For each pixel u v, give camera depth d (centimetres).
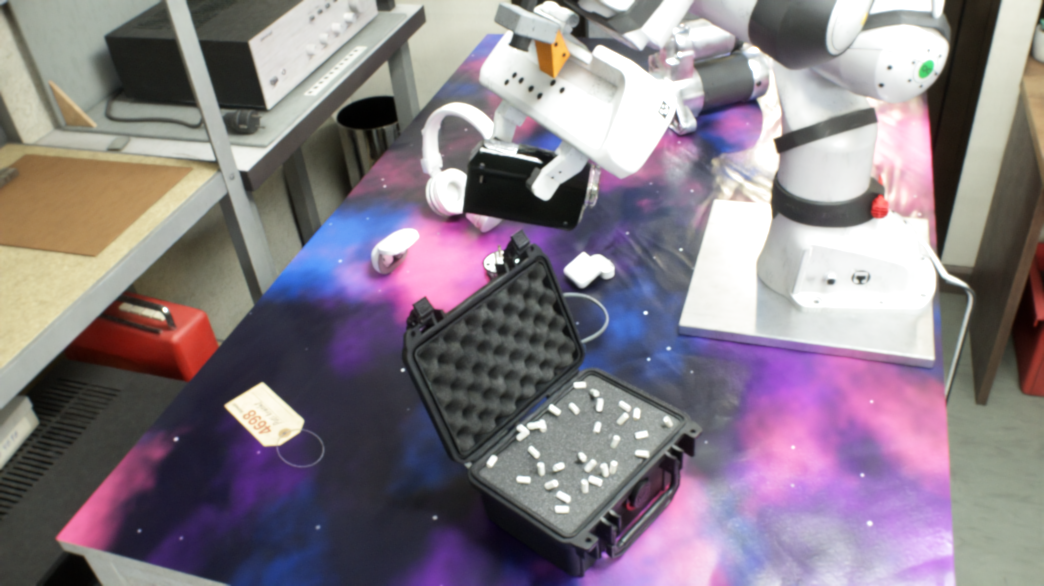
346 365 115.8
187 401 113.1
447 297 125.3
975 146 207.1
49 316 107.7
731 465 97.0
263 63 147.9
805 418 101.4
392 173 154.4
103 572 101.3
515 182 72.1
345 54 169.9
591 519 84.0
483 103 172.8
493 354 93.8
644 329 116.1
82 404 134.2
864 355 107.5
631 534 88.6
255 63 146.2
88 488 120.4
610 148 64.2
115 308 144.7
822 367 107.6
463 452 90.3
